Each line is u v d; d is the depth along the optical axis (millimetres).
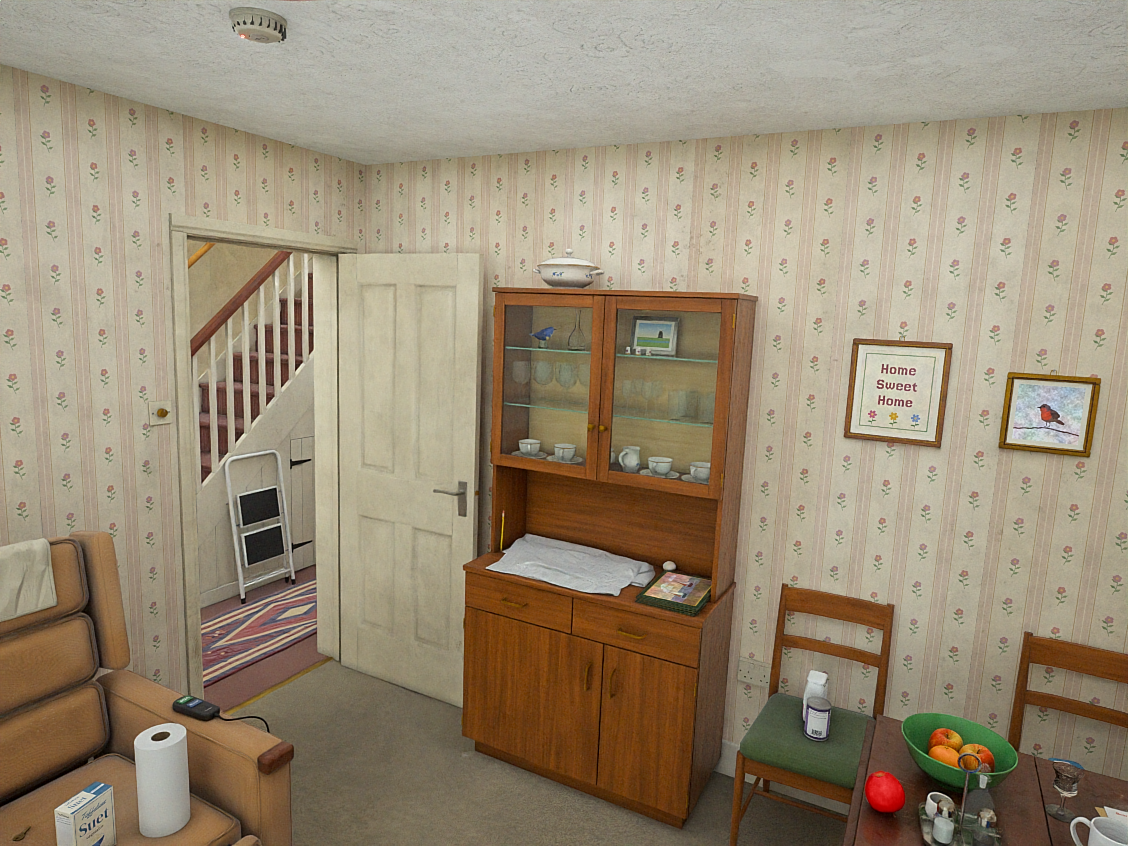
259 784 1803
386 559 3306
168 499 2631
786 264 2492
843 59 1748
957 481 2317
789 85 1960
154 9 1609
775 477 2592
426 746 2908
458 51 1805
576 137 2644
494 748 2844
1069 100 1974
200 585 4089
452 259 2943
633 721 2476
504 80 2020
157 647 2652
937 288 2282
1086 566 2176
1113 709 2136
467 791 2646
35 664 1880
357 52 1840
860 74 1848
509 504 2952
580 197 2830
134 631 2566
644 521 2824
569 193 2851
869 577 2477
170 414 2595
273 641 3733
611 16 1555
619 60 1823
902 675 2462
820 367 2477
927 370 2313
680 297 2446
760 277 2539
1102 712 2139
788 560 2603
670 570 2715
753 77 1908
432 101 2255
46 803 1796
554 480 2997
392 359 3166
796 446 2545
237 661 3506
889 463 2407
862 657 2459
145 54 1912
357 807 2536
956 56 1695
